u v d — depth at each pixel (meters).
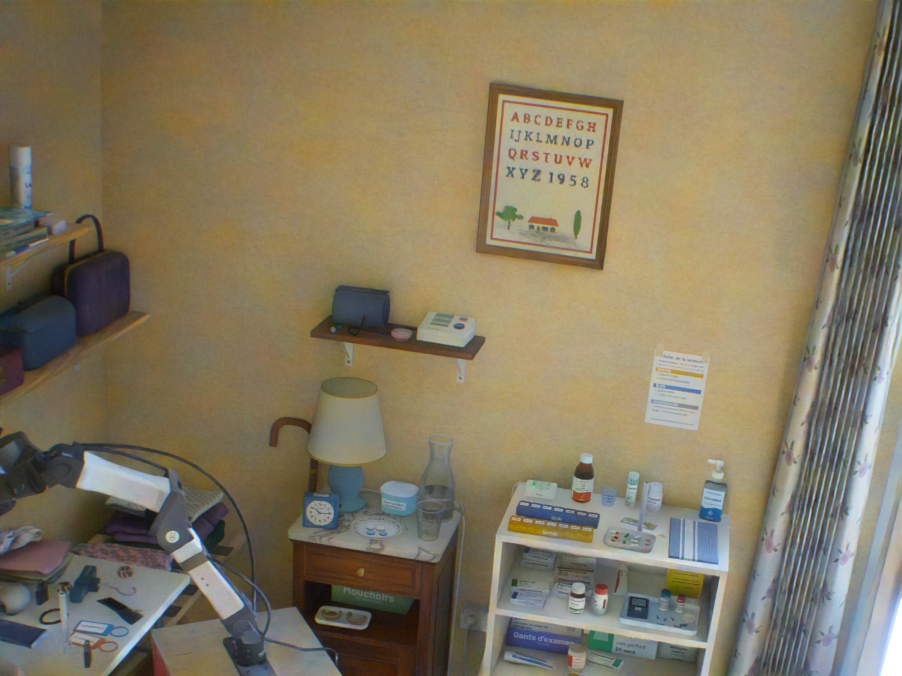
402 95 3.014
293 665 2.590
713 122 2.957
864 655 2.787
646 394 3.277
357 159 3.096
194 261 3.262
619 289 3.164
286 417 3.413
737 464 3.331
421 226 3.153
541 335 3.241
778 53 2.869
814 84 2.890
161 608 2.714
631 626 3.188
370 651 3.314
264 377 3.384
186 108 3.085
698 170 3.012
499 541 3.099
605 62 2.926
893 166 2.784
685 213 3.061
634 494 3.320
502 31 2.921
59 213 3.000
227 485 3.542
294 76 3.021
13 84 2.667
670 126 2.974
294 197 3.156
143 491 2.292
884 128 2.764
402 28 2.943
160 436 3.500
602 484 3.403
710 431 3.300
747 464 3.328
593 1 2.867
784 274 3.097
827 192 2.996
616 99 2.939
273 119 3.074
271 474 3.510
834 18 2.818
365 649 3.314
